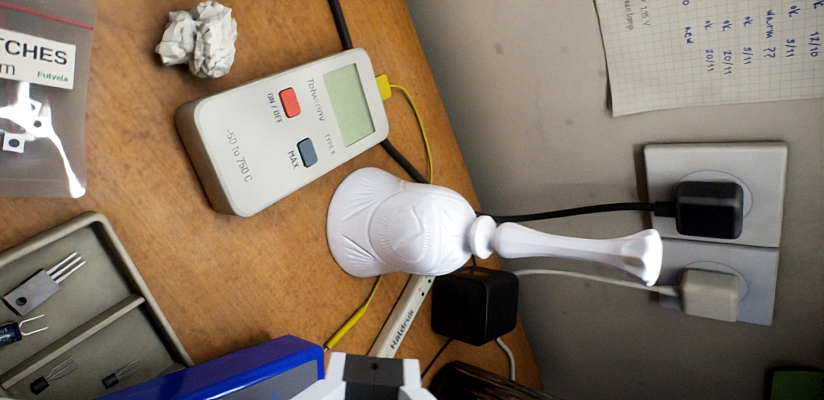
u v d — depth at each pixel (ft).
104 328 0.599
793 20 0.716
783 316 1.074
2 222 0.519
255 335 0.799
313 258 0.895
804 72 0.751
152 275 0.659
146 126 0.644
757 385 1.262
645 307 1.333
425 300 1.186
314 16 0.869
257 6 0.773
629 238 0.633
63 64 0.525
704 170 0.941
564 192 1.244
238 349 0.774
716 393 1.383
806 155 0.831
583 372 1.744
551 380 1.925
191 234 0.703
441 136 1.209
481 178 1.400
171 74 0.668
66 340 0.547
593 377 1.726
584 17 0.921
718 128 0.899
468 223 0.815
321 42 0.886
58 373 0.558
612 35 0.909
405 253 0.824
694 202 0.919
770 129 0.842
